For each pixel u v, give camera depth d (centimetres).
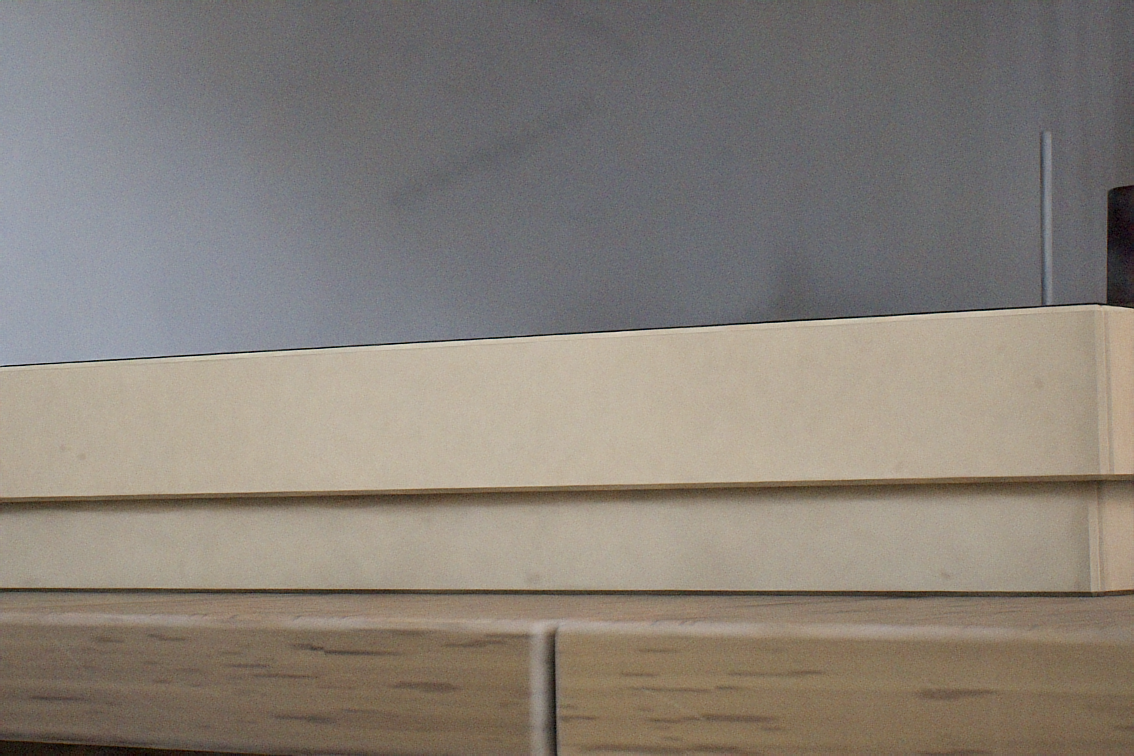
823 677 32.5
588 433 44.6
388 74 78.0
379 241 77.2
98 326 69.1
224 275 72.5
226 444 48.8
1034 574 40.5
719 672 33.4
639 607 38.7
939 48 100.7
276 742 37.5
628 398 44.2
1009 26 104.7
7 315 66.9
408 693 36.2
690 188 88.5
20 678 40.6
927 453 41.2
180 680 38.7
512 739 35.1
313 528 48.1
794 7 93.5
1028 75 105.5
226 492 48.7
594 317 84.3
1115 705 30.3
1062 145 107.2
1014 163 104.3
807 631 32.7
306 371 47.9
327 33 76.2
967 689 31.4
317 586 47.9
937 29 100.7
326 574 47.8
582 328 83.8
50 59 68.5
